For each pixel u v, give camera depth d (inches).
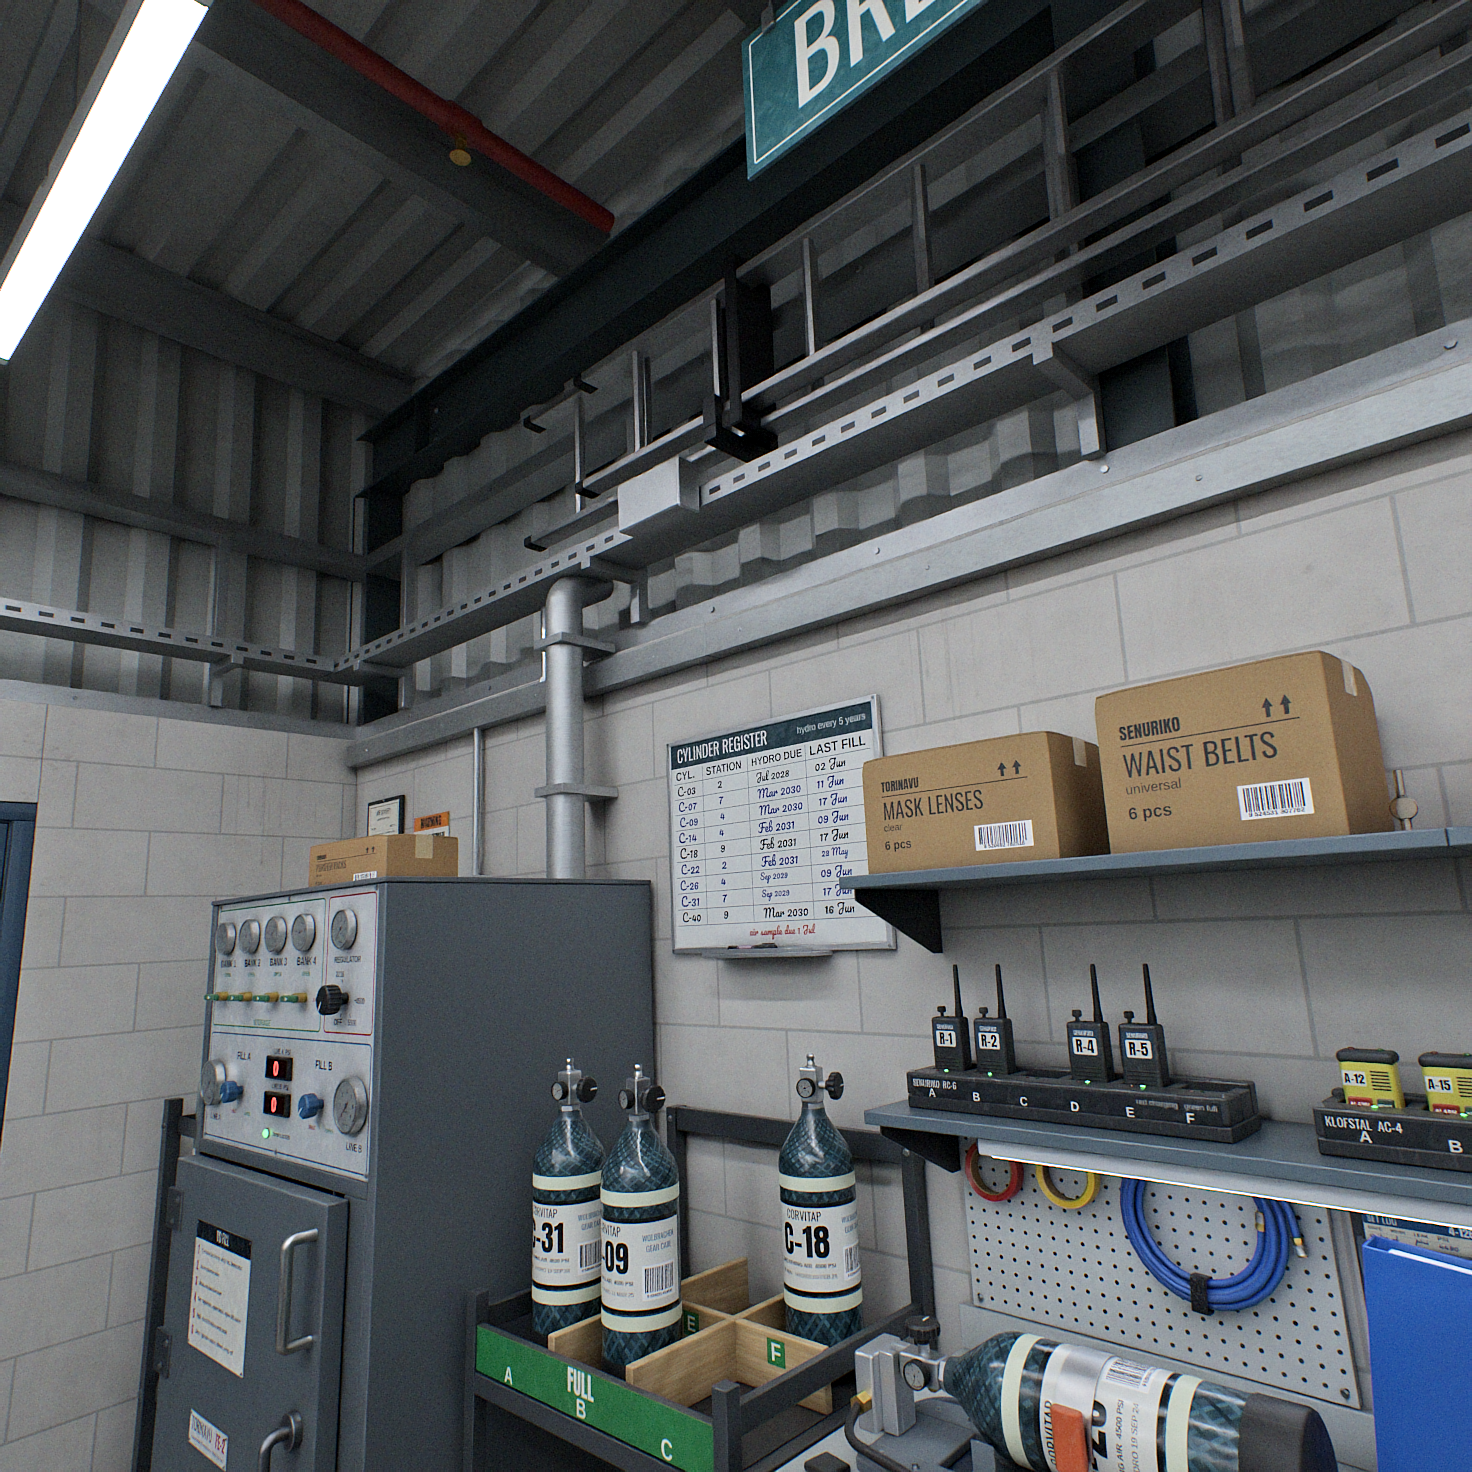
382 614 151.08
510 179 115.66
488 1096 79.57
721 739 91.64
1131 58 72.82
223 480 141.64
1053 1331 64.39
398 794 133.86
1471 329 56.19
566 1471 79.79
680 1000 92.37
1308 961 57.50
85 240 123.77
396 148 105.71
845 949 79.18
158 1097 118.67
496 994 81.51
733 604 94.12
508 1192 79.60
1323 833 48.12
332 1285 72.13
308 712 144.62
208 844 126.84
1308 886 57.90
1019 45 81.70
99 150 73.21
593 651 103.91
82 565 126.75
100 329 133.03
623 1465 60.46
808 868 82.83
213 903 99.10
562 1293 71.13
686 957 92.45
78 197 77.55
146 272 129.56
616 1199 67.43
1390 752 55.90
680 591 107.00
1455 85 55.22
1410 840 44.97
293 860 134.30
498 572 134.14
